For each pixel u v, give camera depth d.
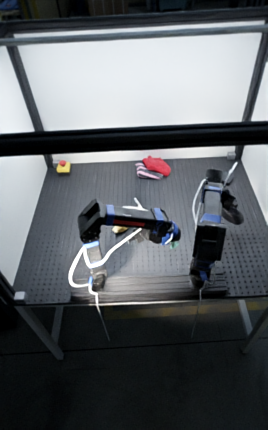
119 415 1.628
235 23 1.302
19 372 1.797
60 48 1.362
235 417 1.601
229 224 1.467
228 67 1.440
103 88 1.505
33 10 4.508
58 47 1.358
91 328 1.964
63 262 1.356
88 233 0.928
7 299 1.199
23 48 1.359
